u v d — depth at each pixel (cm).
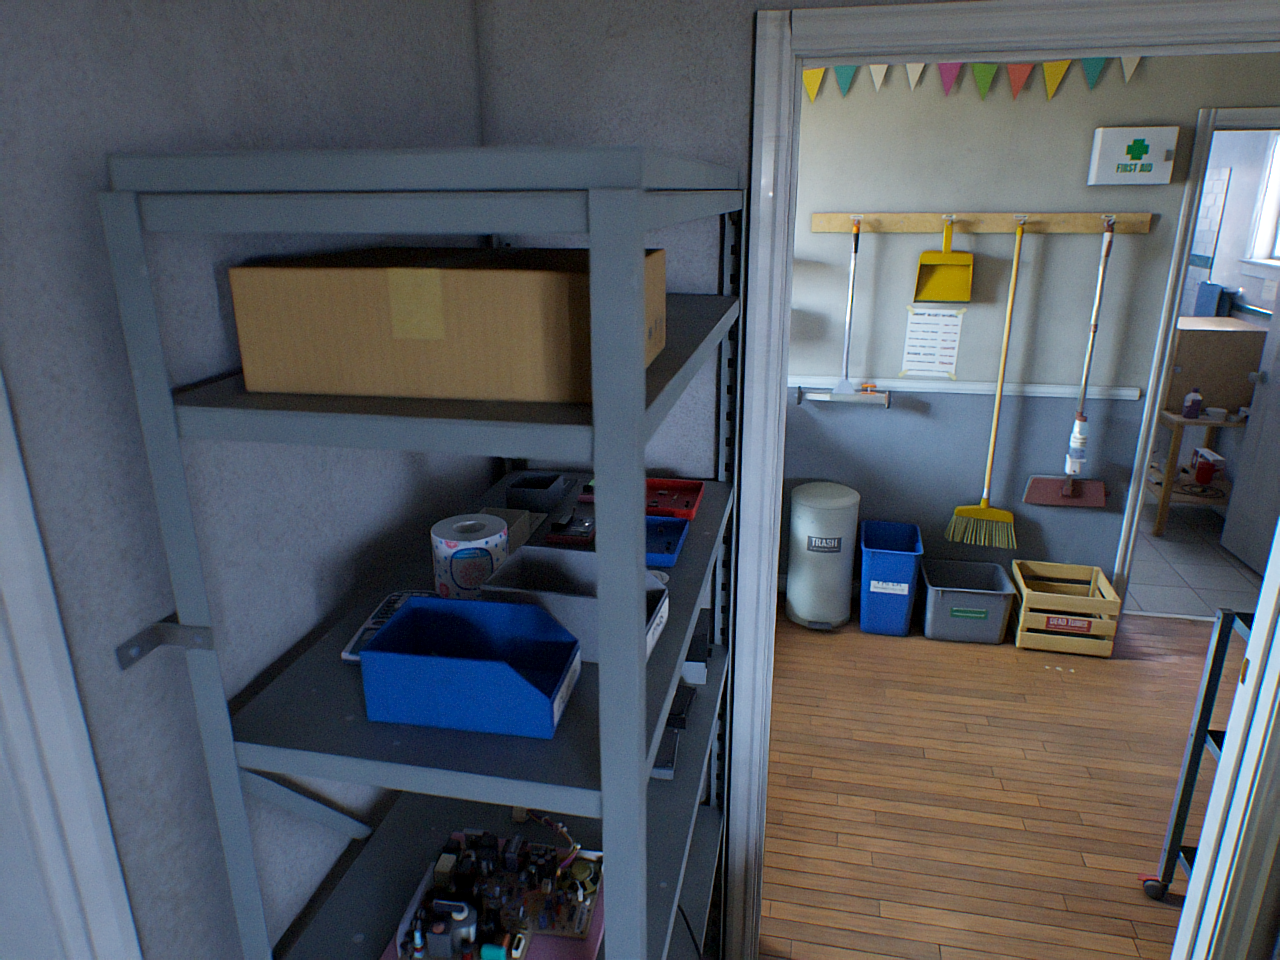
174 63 81.9
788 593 384.8
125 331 74.4
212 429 76.1
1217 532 479.3
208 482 89.9
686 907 161.4
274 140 97.3
